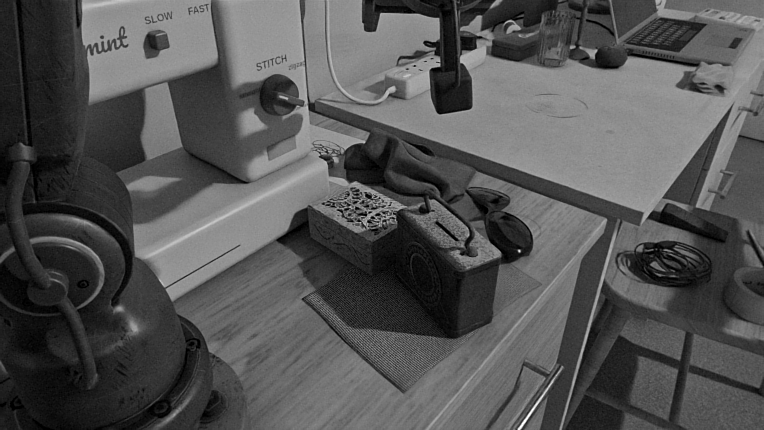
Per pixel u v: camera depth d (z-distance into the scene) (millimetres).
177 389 323
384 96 955
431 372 461
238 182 583
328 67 1002
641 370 1384
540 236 625
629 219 682
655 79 1058
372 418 424
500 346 490
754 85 1386
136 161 769
